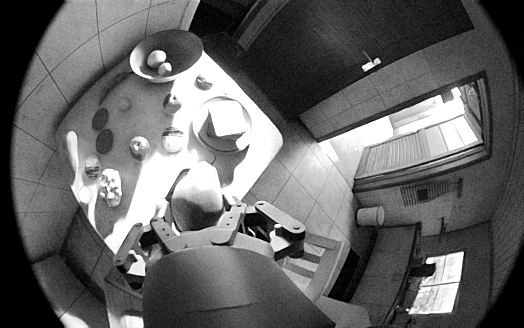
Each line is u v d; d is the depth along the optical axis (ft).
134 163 1.090
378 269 5.404
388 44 2.153
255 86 5.058
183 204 0.464
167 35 1.191
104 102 0.896
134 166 1.086
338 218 5.933
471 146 2.093
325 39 2.972
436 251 4.037
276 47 3.773
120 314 0.520
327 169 6.094
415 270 4.079
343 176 6.609
